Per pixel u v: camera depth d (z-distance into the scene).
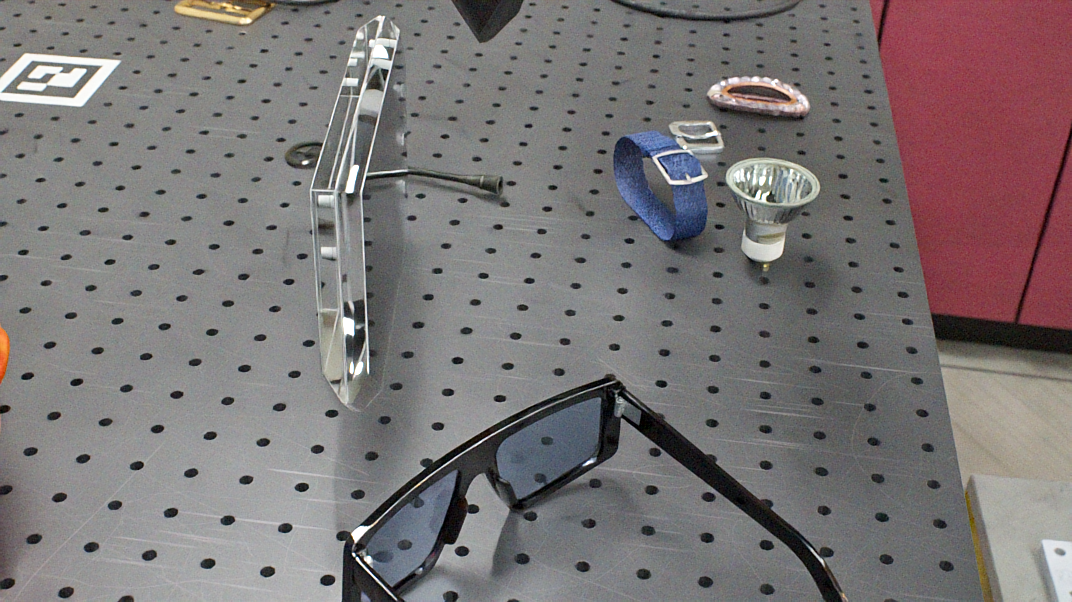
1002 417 1.886
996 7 1.661
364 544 0.478
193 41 0.946
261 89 0.886
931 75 1.726
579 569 0.545
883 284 0.719
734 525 0.563
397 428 0.606
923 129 1.771
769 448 0.604
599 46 0.962
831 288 0.714
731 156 0.832
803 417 0.623
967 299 1.909
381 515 0.482
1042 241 1.838
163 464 0.581
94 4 0.996
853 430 0.617
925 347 0.673
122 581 0.523
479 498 0.571
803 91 0.914
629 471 0.588
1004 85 1.718
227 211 0.756
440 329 0.670
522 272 0.716
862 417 0.625
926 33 1.695
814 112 0.888
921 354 0.668
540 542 0.550
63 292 0.685
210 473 0.577
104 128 0.834
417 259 0.722
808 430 0.616
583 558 0.544
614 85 0.910
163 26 0.966
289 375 0.638
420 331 0.668
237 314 0.675
